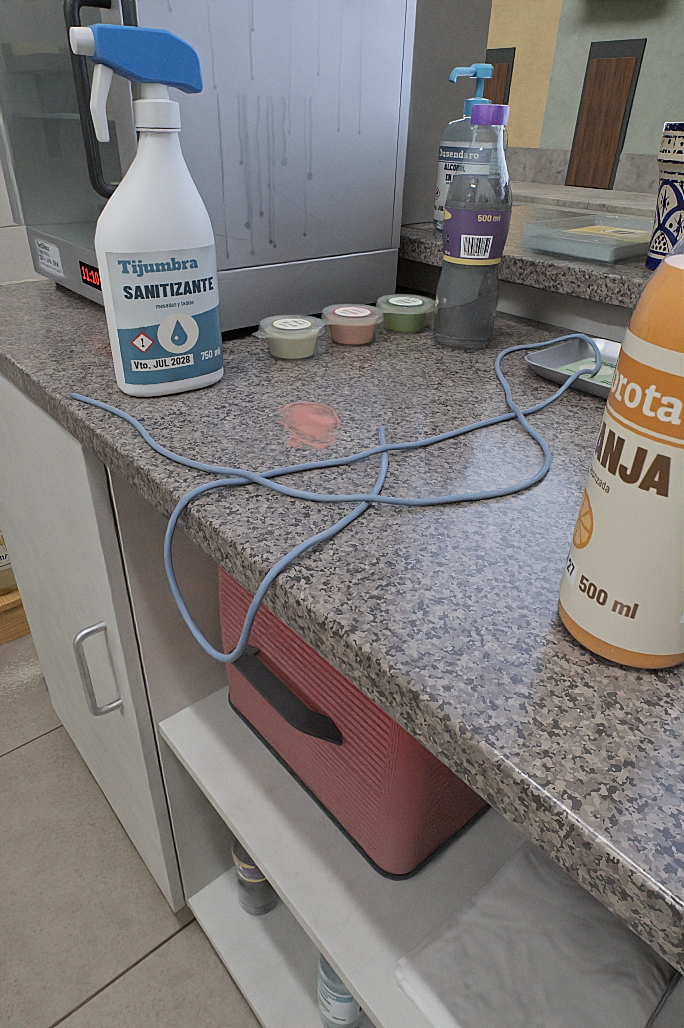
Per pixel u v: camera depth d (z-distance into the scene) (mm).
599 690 282
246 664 611
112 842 1151
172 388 561
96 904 1060
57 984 962
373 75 684
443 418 536
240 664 609
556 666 294
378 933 567
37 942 1010
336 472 451
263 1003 846
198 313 545
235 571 384
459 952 545
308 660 578
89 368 624
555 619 322
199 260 526
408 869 598
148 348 536
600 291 679
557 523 399
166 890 942
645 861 217
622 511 260
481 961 540
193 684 770
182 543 671
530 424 529
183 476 441
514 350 696
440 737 276
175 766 811
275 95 624
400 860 586
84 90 535
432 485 437
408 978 528
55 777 1261
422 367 646
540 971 534
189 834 890
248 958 890
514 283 758
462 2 852
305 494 415
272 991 857
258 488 429
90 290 791
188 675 758
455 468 460
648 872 214
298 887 599
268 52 603
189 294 532
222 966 987
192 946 1010
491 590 341
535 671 291
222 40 572
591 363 650
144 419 522
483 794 265
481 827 654
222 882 978
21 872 1102
